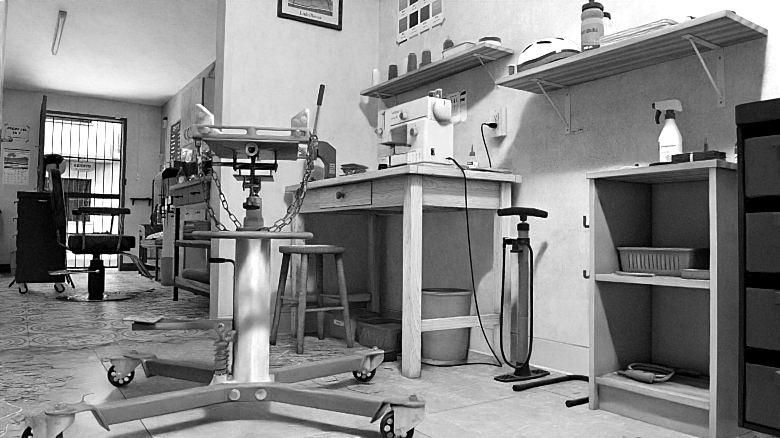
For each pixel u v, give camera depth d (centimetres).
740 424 122.9
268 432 147.0
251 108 292.5
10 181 725.6
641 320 181.9
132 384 191.5
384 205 225.7
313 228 309.7
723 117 169.8
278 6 300.0
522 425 154.6
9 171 725.4
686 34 159.6
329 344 271.4
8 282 579.3
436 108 220.1
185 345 262.8
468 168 237.8
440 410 168.1
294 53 306.3
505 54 244.8
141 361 183.5
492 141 253.6
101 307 394.0
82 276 683.3
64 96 763.0
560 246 220.5
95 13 480.8
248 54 292.3
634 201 181.3
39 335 279.4
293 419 158.1
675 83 183.0
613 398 165.3
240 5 290.5
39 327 303.5
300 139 152.9
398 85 297.4
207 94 553.0
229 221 284.9
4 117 724.1
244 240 161.6
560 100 222.4
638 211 182.4
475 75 264.2
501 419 159.8
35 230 472.8
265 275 163.4
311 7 311.5
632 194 180.9
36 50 576.8
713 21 149.7
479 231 259.0
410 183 209.5
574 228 215.2
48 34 530.5
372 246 315.6
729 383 141.7
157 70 651.0
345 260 319.8
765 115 119.6
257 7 295.5
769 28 159.1
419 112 225.7
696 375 165.7
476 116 262.9
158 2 459.1
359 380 200.0
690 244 175.1
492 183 233.1
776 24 157.5
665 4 186.3
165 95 768.0
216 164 164.9
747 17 164.3
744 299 123.5
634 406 159.5
